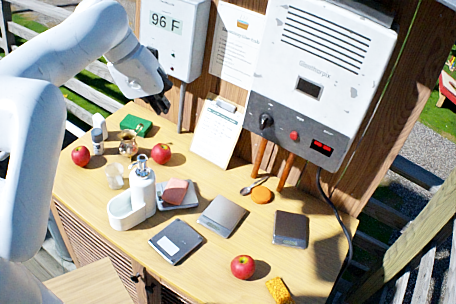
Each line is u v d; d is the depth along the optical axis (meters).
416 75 0.763
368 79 0.723
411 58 0.747
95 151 1.159
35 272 1.613
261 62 0.854
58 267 1.672
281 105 0.890
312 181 1.147
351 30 0.682
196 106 1.244
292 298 0.887
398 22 0.717
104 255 1.145
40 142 0.306
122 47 0.619
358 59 0.711
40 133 0.305
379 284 1.416
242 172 1.214
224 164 1.202
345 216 1.127
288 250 1.005
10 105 0.291
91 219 0.983
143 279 1.041
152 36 1.061
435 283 1.865
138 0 1.106
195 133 1.226
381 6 0.677
